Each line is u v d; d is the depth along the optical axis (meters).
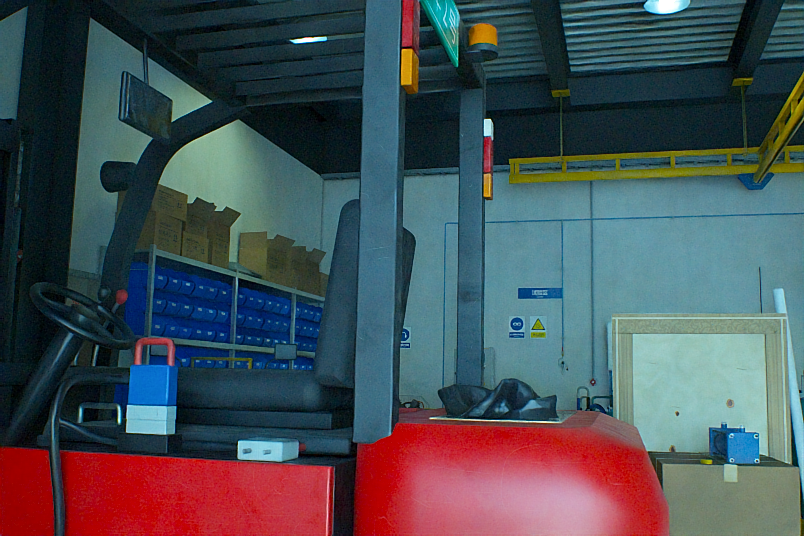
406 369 10.910
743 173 9.294
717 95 10.033
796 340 9.676
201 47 2.336
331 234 11.464
